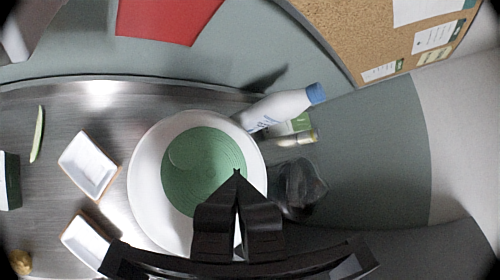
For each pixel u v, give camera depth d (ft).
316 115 2.808
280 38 0.885
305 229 2.801
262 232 0.230
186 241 0.547
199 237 0.209
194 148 0.560
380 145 1.947
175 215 0.550
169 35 0.481
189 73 1.104
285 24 0.752
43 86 0.300
